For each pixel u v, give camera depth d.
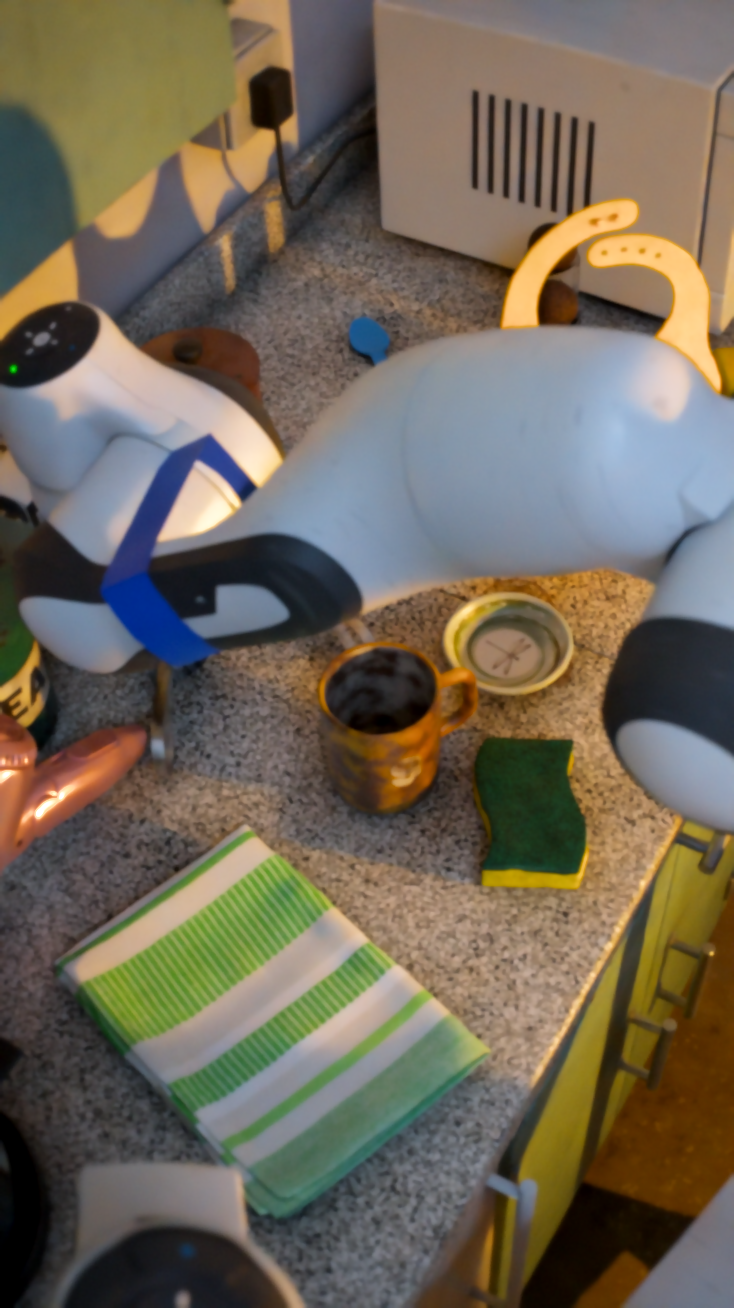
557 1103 1.242
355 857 1.054
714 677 0.560
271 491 0.704
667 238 1.326
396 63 1.326
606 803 1.080
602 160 1.299
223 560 0.710
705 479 0.604
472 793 1.087
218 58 0.781
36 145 0.679
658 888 1.275
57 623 0.812
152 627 0.770
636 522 0.601
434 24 1.274
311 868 1.049
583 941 1.012
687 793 0.583
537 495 0.607
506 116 1.312
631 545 0.611
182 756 1.108
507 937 1.014
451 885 1.040
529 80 1.272
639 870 1.046
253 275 1.464
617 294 1.401
